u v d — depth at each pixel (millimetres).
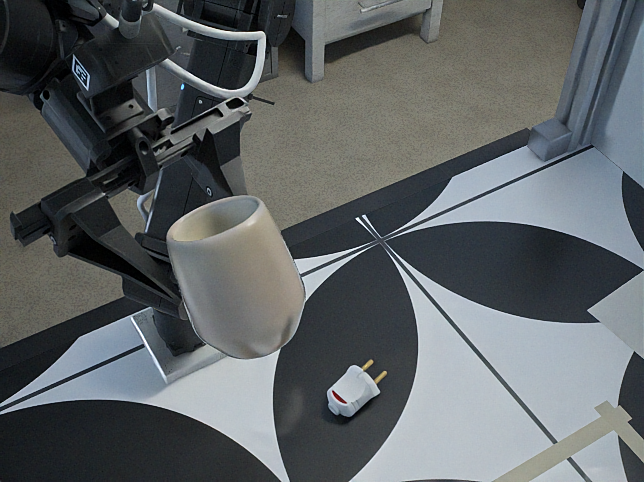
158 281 503
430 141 2299
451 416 866
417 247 1018
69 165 2208
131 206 2115
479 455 837
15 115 2337
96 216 491
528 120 2366
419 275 989
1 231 2050
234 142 539
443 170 1113
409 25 2661
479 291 975
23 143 2262
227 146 536
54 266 1981
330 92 2430
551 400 881
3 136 2279
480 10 2726
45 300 1914
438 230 1037
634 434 855
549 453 840
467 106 2401
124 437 842
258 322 482
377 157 2252
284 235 1031
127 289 810
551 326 944
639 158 1080
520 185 1093
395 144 2288
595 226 1047
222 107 567
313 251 1011
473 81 2478
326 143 2285
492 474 824
